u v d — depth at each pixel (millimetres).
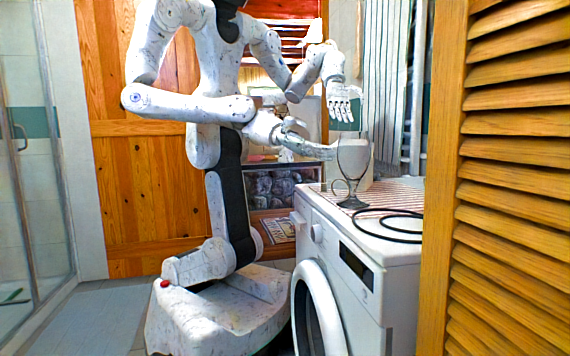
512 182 297
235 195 1162
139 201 2069
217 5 1027
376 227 593
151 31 864
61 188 1953
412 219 636
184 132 2043
